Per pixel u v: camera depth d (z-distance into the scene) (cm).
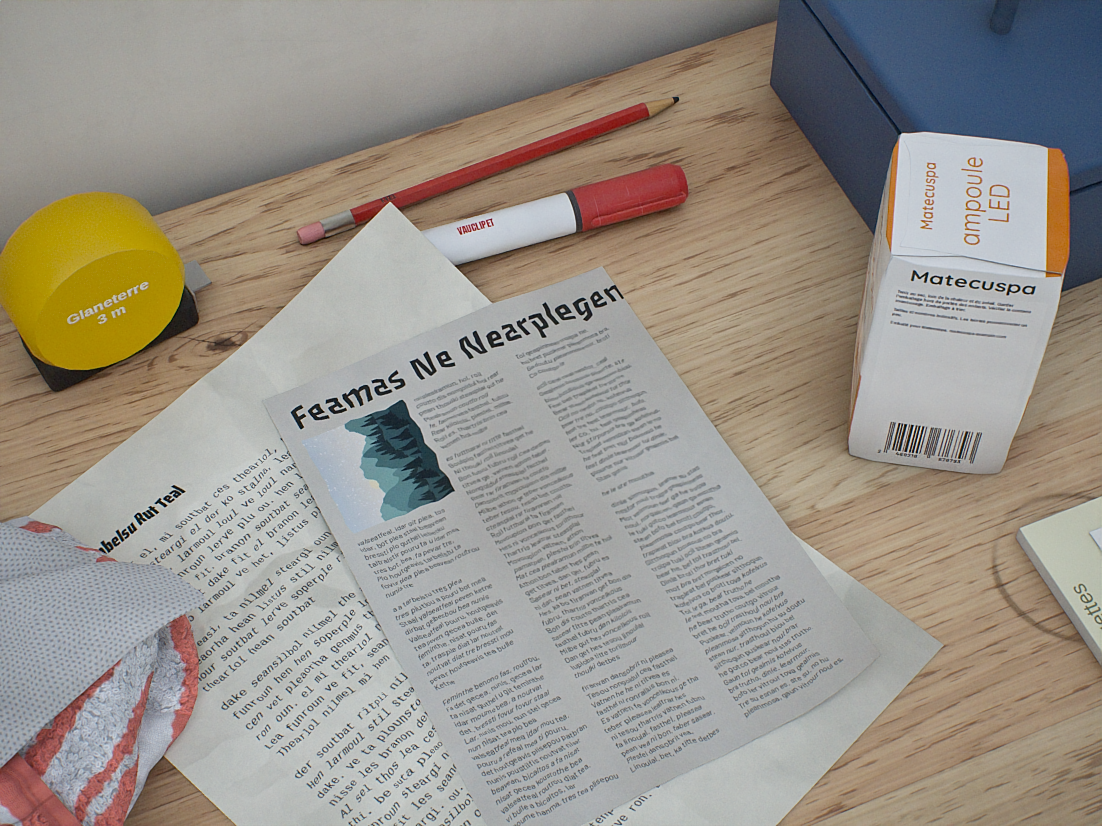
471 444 74.8
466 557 71.9
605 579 71.4
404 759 67.4
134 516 73.2
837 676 68.2
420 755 67.5
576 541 72.3
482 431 75.2
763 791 66.5
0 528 69.3
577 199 79.7
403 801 66.5
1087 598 70.1
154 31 76.0
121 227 72.9
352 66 81.6
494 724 68.0
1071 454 74.5
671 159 83.3
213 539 72.5
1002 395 69.7
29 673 64.5
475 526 72.7
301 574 71.6
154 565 68.0
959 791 66.6
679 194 80.6
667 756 67.1
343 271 78.1
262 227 81.3
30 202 80.2
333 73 81.5
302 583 71.4
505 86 86.3
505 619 70.3
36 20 73.3
